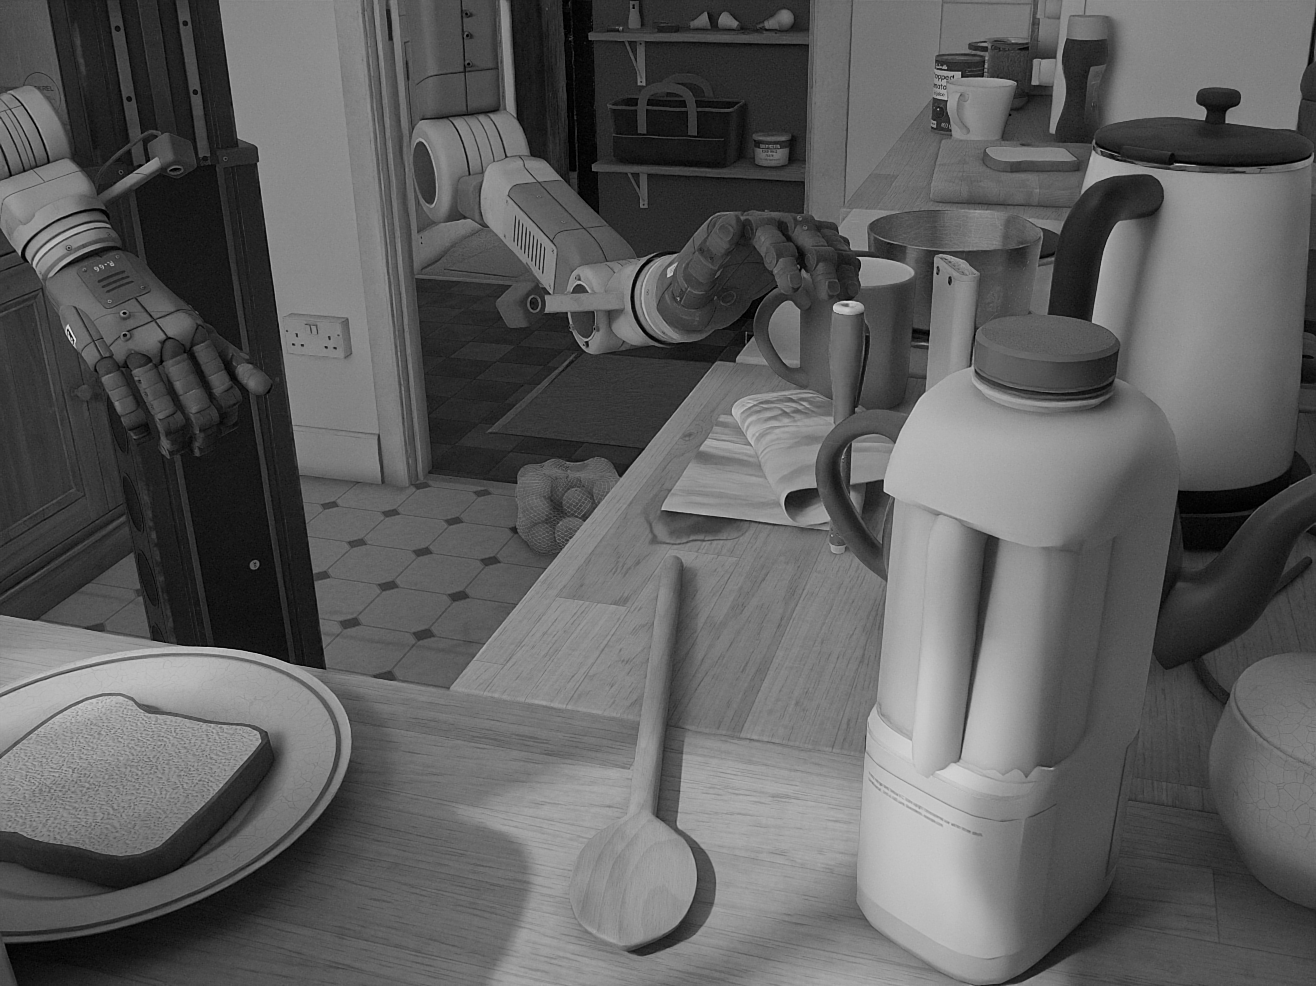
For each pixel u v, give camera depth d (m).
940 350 0.908
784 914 0.500
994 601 0.419
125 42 1.165
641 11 3.936
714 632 0.689
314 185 2.847
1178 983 0.465
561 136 5.655
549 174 1.098
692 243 0.825
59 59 1.213
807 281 0.943
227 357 0.920
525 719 0.619
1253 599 0.586
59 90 2.453
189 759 0.561
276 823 0.524
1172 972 0.470
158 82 1.194
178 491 1.333
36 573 2.520
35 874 0.515
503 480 3.103
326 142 2.798
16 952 0.485
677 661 0.664
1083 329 0.417
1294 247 0.729
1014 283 1.082
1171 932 0.488
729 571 0.749
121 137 1.195
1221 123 0.753
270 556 1.416
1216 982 0.465
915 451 0.415
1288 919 0.493
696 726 0.613
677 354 3.905
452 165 1.153
